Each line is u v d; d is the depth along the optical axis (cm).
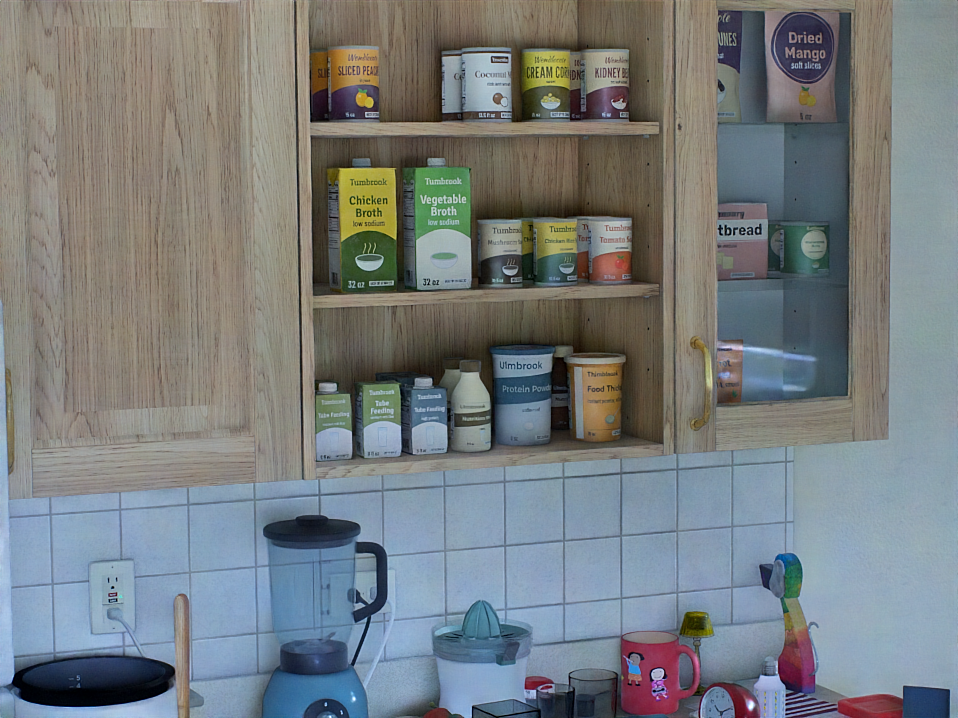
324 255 335.9
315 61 316.5
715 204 327.4
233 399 300.9
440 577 349.7
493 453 319.0
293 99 300.0
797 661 362.1
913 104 378.0
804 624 363.6
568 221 322.7
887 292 340.7
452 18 340.8
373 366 340.7
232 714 336.5
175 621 297.9
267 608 338.6
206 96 295.2
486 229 319.2
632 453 325.5
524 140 347.5
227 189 297.9
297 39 299.4
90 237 290.7
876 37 335.9
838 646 381.7
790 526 374.7
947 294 384.2
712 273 328.2
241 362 301.1
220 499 334.0
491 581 353.3
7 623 253.8
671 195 324.3
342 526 318.8
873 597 383.6
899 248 379.4
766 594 374.0
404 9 337.6
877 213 338.7
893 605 385.4
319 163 334.3
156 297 294.9
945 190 382.1
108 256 291.9
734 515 370.1
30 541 323.0
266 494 336.9
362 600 337.8
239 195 299.0
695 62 323.9
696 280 327.2
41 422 290.9
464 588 351.5
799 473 375.4
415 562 347.7
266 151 299.1
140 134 292.1
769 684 335.4
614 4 336.3
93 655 328.3
